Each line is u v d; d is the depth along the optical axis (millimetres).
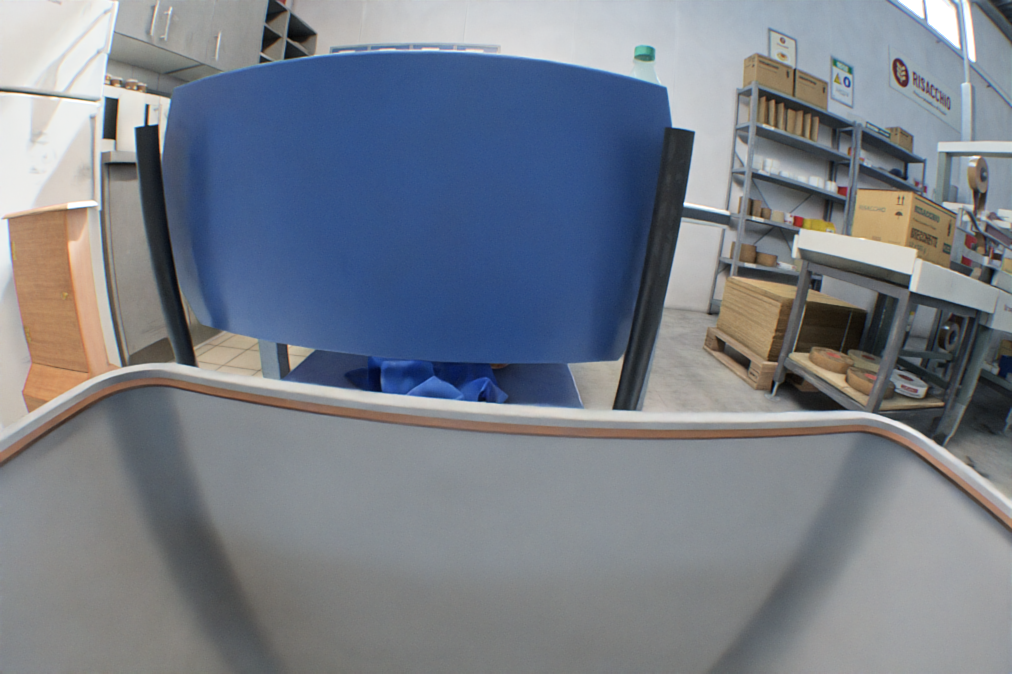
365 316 266
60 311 578
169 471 181
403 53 196
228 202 237
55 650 72
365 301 262
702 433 179
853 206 2642
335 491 188
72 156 706
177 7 1107
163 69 1365
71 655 80
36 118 532
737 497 193
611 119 224
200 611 193
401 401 177
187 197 240
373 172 226
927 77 2429
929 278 821
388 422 176
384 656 233
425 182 230
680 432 179
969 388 987
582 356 296
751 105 2463
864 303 1740
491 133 220
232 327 284
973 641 72
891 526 159
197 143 221
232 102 207
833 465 191
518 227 245
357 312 265
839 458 190
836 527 196
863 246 1064
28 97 480
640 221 254
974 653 67
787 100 2449
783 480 192
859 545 179
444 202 235
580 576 206
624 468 185
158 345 1315
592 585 208
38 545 86
